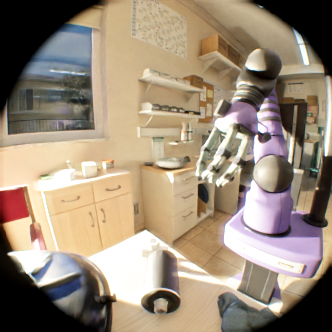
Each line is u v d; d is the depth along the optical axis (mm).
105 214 1129
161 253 363
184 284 358
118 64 1348
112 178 1122
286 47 2726
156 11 1502
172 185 1400
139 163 1687
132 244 500
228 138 275
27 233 1019
